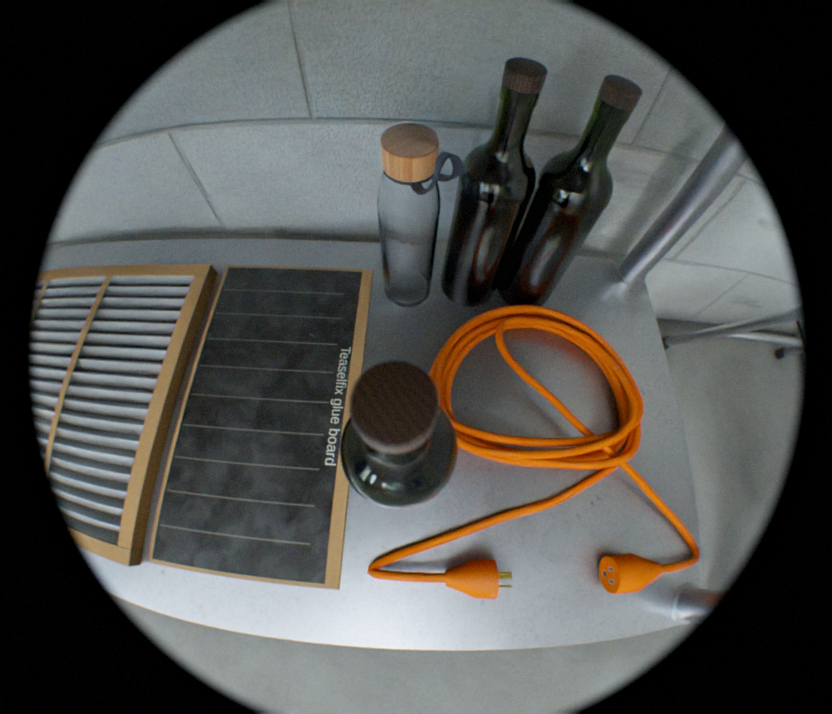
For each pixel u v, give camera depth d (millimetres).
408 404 118
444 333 451
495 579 305
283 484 364
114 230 552
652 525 360
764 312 702
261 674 470
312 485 365
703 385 704
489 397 417
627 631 314
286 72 332
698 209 355
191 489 357
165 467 368
